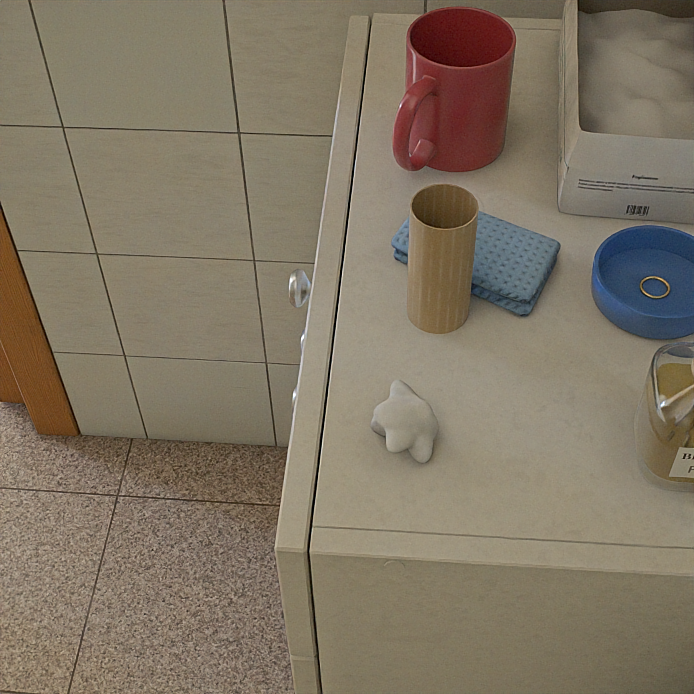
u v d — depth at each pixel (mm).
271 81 1140
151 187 1269
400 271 777
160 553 1540
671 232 764
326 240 801
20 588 1507
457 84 781
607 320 743
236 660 1433
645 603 646
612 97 850
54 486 1616
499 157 856
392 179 841
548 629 682
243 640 1452
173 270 1374
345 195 832
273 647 1444
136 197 1283
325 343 736
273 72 1131
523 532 637
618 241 766
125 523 1573
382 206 822
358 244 796
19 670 1429
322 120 1174
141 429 1650
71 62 1141
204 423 1624
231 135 1200
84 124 1204
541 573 628
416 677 754
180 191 1270
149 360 1519
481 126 813
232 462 1638
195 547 1545
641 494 652
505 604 661
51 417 1639
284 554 639
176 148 1220
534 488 657
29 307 1447
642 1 919
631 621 665
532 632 687
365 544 634
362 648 725
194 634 1458
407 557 628
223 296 1404
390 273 776
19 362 1541
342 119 892
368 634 708
